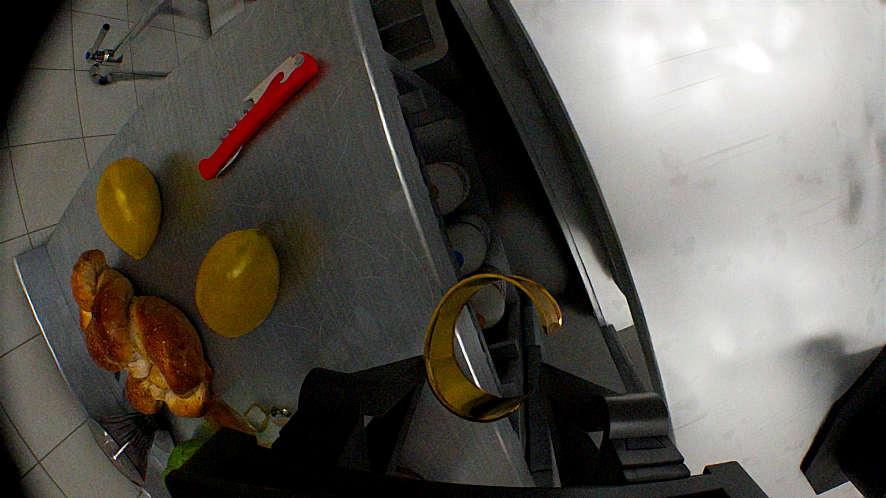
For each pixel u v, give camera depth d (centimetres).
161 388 20.7
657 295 17.8
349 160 19.2
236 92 17.3
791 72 12.8
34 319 20.2
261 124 17.8
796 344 18.6
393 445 11.8
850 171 14.3
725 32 12.6
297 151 18.9
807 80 12.8
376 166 19.3
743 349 18.8
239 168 19.3
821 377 19.6
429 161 91.1
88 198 19.9
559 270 113.6
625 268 17.7
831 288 17.1
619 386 128.8
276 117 18.1
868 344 18.5
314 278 21.9
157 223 18.9
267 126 18.3
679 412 20.6
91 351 17.9
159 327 19.6
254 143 18.7
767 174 15.1
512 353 76.5
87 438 24.6
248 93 17.4
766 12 11.7
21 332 17.7
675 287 17.6
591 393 11.9
